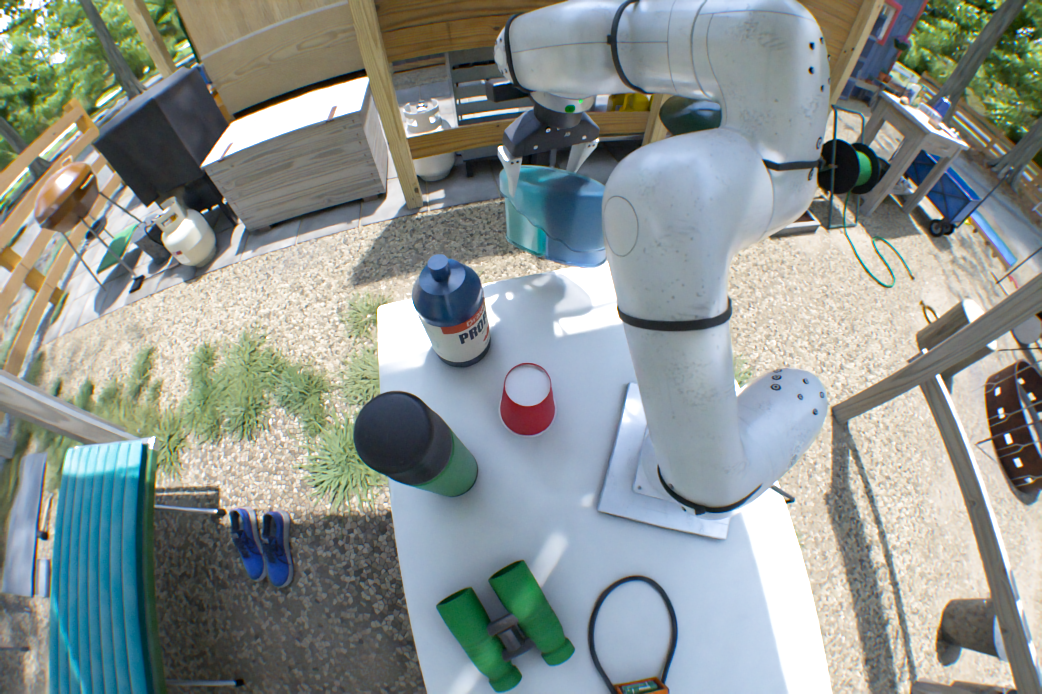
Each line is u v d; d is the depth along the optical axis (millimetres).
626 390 533
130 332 1520
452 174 2015
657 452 227
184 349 1446
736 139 155
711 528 410
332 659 810
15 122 12272
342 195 1822
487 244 1704
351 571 987
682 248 148
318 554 1009
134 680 356
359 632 873
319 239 1787
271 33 2369
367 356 1412
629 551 417
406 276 1618
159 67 1958
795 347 1367
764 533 408
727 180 144
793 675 279
